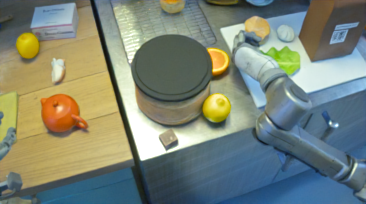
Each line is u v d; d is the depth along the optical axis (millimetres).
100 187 1036
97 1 1117
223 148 1017
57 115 841
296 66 979
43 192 943
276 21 1073
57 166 845
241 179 1310
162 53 867
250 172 1279
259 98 937
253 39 935
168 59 858
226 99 866
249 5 1119
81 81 966
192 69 846
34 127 894
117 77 974
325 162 845
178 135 894
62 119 845
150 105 860
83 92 949
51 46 1025
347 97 974
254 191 1754
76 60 1001
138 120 912
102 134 890
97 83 964
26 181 822
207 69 847
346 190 1754
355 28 915
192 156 991
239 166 1186
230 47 1017
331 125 1018
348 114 1155
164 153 871
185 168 1045
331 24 877
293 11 1114
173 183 1114
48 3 1115
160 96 812
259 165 1249
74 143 876
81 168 845
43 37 1023
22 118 906
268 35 1043
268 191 1754
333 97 958
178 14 1092
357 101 1089
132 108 928
